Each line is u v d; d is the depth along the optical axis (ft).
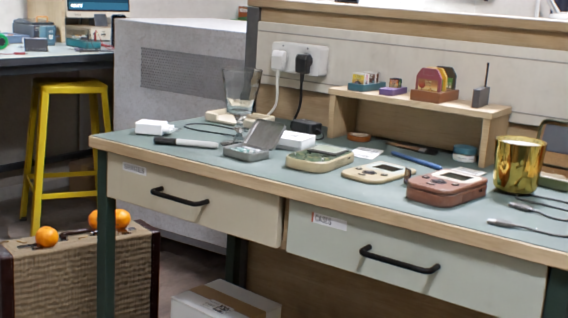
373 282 5.956
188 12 14.304
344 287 6.130
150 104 9.125
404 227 3.733
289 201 4.257
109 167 5.049
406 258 3.805
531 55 4.917
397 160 4.872
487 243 3.486
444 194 3.826
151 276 7.044
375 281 5.944
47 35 10.187
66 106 12.275
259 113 6.377
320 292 6.282
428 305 5.695
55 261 6.397
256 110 6.391
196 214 4.634
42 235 6.328
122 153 4.884
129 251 6.836
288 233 4.230
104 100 9.768
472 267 3.598
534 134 5.023
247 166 4.459
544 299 3.446
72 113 12.406
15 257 6.166
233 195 4.431
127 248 6.816
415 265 3.656
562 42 4.827
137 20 9.090
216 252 8.940
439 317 5.655
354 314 6.112
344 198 3.929
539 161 4.094
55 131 12.181
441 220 3.629
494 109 4.842
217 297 5.447
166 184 4.750
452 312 5.584
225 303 5.354
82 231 6.760
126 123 9.394
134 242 6.848
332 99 5.395
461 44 5.188
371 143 5.365
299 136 5.056
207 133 5.354
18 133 11.593
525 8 13.370
